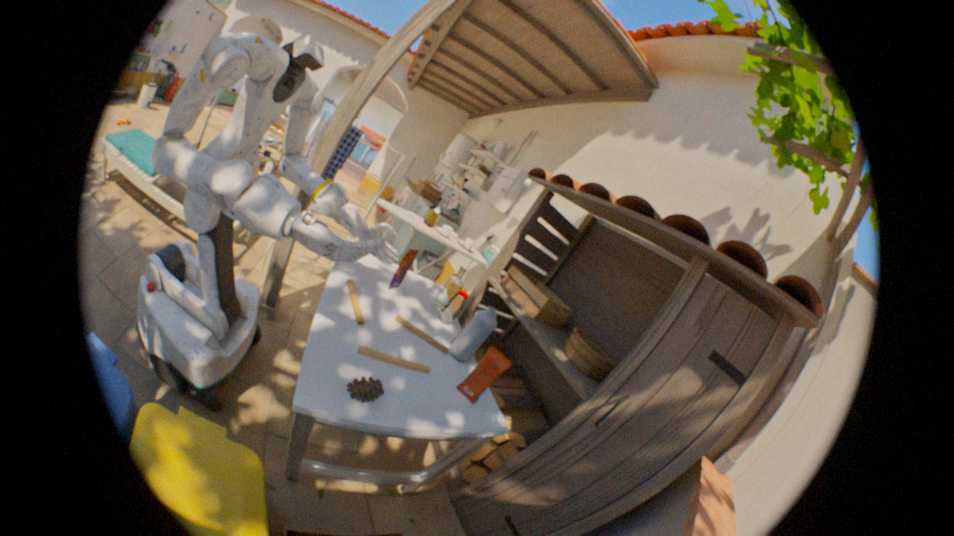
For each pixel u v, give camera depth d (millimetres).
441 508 729
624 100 1610
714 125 906
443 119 4898
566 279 1486
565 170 1922
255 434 519
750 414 387
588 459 538
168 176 195
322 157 913
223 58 161
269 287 1035
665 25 943
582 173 1751
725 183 819
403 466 870
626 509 345
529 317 1099
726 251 462
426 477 679
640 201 716
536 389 1293
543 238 1420
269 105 401
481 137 3879
